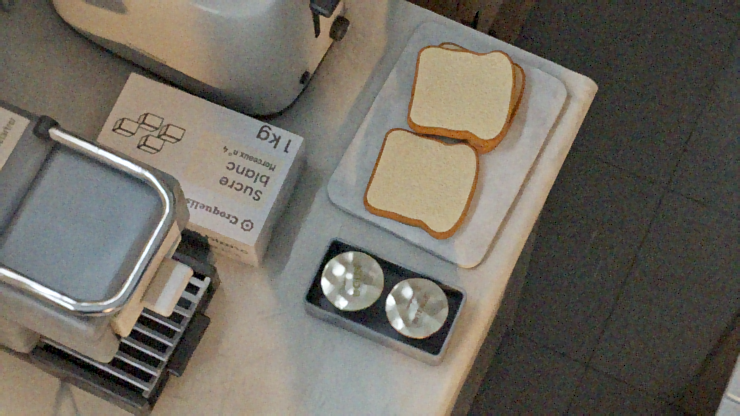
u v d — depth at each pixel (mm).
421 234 1538
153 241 1264
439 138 1572
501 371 2391
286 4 1438
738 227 2467
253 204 1497
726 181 2493
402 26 1627
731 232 2464
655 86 2551
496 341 2158
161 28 1486
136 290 1256
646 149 2513
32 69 1614
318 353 1508
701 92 2547
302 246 1545
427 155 1552
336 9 1567
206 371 1503
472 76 1567
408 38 1622
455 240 1535
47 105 1600
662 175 2498
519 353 2400
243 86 1522
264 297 1527
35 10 1637
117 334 1332
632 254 2453
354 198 1551
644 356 2397
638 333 2409
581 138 2521
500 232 1548
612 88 2550
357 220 1554
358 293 1488
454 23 1627
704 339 2405
